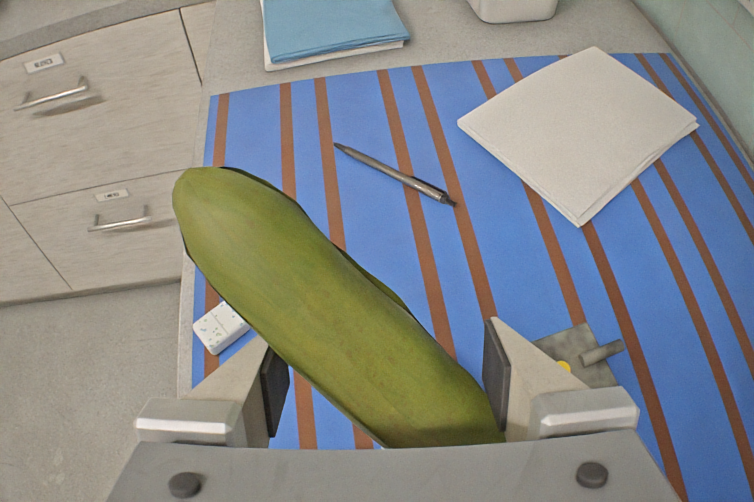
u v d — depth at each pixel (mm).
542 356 148
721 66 566
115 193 1160
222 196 142
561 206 496
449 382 158
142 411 116
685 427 377
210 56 679
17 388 1383
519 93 582
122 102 973
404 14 708
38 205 1143
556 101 573
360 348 149
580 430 112
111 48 873
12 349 1458
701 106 588
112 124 1009
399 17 704
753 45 495
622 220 495
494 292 459
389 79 624
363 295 152
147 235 1292
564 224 495
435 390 155
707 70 598
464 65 634
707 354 410
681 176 524
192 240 144
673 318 433
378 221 507
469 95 602
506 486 92
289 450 105
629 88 587
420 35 677
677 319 432
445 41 667
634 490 86
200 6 847
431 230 498
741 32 510
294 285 143
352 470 99
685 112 564
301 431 399
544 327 438
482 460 100
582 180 508
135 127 1028
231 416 117
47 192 1117
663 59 642
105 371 1416
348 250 490
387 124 580
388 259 483
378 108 595
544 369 141
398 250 488
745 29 501
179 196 146
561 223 496
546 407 116
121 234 1274
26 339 1478
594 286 456
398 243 492
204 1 841
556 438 105
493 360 163
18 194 1102
